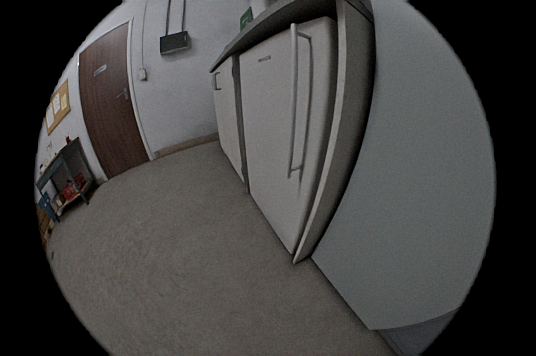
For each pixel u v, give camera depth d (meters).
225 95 0.724
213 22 0.842
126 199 0.926
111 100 0.775
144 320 0.269
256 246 0.683
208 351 0.246
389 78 0.131
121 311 0.238
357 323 0.310
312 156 0.298
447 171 0.087
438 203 0.110
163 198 0.954
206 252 0.643
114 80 0.656
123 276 0.412
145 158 1.462
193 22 0.734
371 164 0.240
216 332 0.330
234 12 0.823
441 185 0.102
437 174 0.108
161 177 1.189
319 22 0.121
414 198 0.160
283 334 0.336
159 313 0.334
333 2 0.072
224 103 0.797
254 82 0.409
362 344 0.212
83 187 0.785
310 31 0.149
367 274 0.291
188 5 0.502
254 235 0.735
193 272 0.547
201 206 0.900
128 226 0.702
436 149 0.101
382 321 0.202
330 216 0.430
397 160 0.182
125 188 1.057
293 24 0.131
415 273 0.144
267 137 0.462
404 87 0.115
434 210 0.119
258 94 0.415
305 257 0.618
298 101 0.272
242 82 0.494
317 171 0.315
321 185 0.299
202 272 0.554
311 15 0.136
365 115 0.228
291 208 0.463
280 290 0.500
